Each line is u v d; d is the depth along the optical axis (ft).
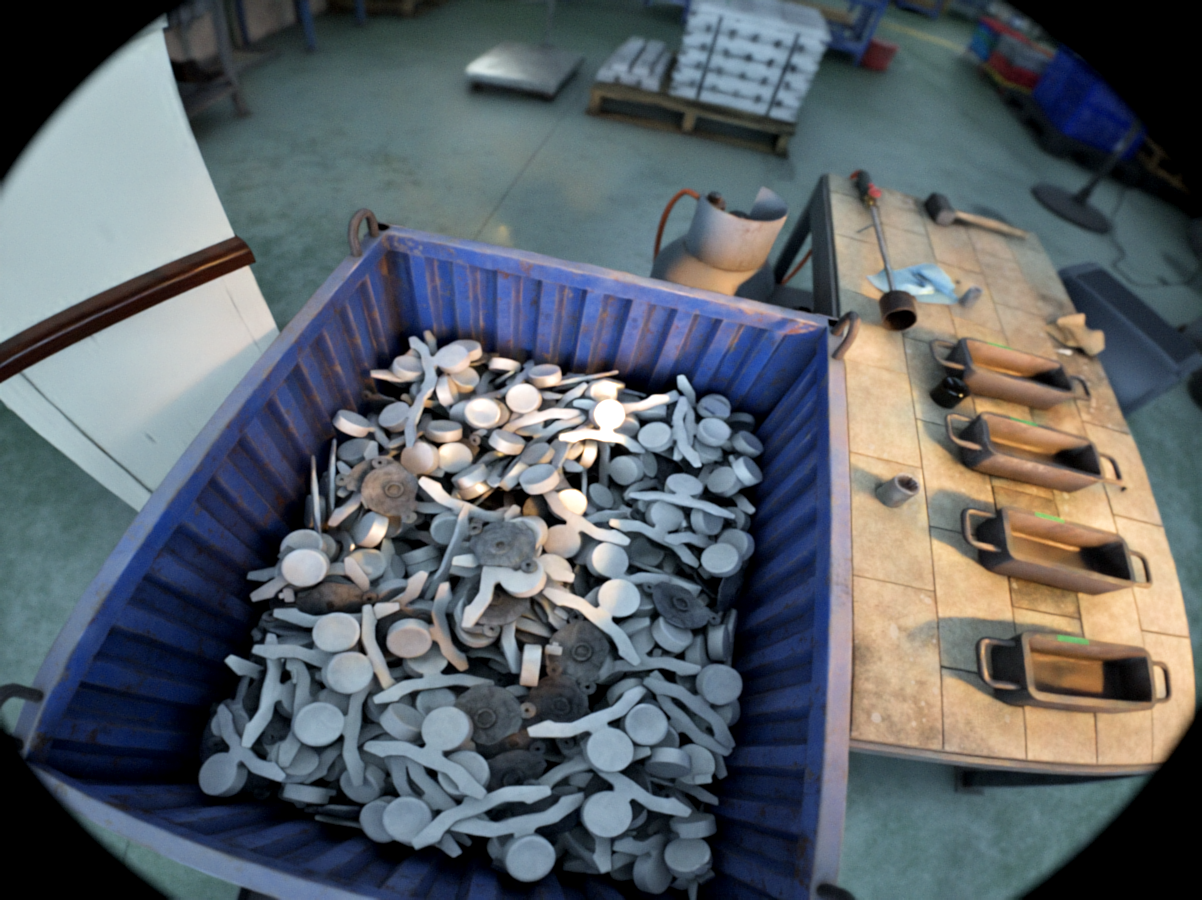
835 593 2.120
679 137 8.470
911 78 12.716
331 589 2.552
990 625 2.327
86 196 1.595
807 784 1.791
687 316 3.183
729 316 3.118
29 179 1.394
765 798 2.121
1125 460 3.054
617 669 2.601
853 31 12.739
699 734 2.510
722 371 3.604
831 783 1.716
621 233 6.686
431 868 1.958
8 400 1.831
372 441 3.027
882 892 3.085
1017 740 2.038
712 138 8.517
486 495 3.141
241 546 2.559
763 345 3.266
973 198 8.823
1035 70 12.594
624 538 2.837
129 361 2.150
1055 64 11.459
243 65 8.316
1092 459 2.754
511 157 7.456
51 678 1.563
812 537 2.441
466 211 6.572
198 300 2.201
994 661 2.198
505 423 3.472
